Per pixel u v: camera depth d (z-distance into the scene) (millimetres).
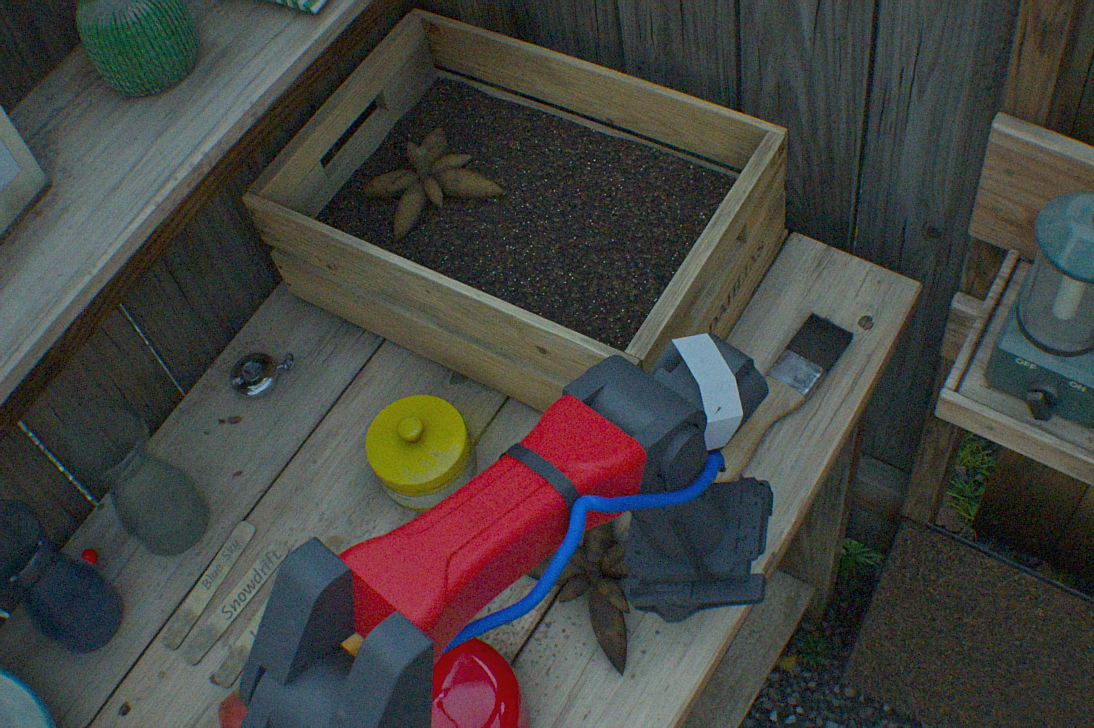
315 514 1042
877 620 1623
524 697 901
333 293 1107
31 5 843
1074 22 827
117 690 970
